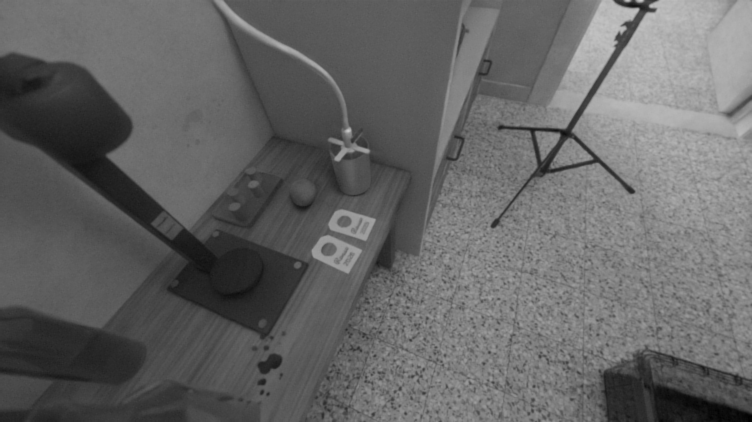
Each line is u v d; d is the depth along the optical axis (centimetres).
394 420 80.9
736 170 124.1
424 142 64.6
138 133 50.6
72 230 46.0
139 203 41.4
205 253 55.4
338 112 67.4
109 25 43.0
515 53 141.8
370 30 50.0
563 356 87.8
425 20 45.5
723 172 123.8
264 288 55.4
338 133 72.9
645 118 145.1
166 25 49.9
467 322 94.5
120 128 27.1
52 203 42.8
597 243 108.1
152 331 53.1
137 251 56.5
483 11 126.2
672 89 156.7
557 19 125.9
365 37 51.3
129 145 49.9
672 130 139.4
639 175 125.1
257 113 75.2
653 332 90.4
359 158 59.5
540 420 79.4
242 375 48.3
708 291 96.6
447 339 91.9
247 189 70.9
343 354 91.0
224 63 62.2
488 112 154.0
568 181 125.2
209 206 69.5
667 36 186.9
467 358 88.6
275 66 64.0
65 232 45.3
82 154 25.7
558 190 122.8
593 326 92.1
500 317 94.9
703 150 131.3
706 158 128.6
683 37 185.2
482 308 96.8
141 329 53.4
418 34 47.5
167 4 49.2
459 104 90.8
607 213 115.2
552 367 86.3
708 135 136.3
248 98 71.0
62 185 43.3
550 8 124.0
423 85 54.1
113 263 53.1
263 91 71.5
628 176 125.1
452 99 92.4
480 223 115.5
